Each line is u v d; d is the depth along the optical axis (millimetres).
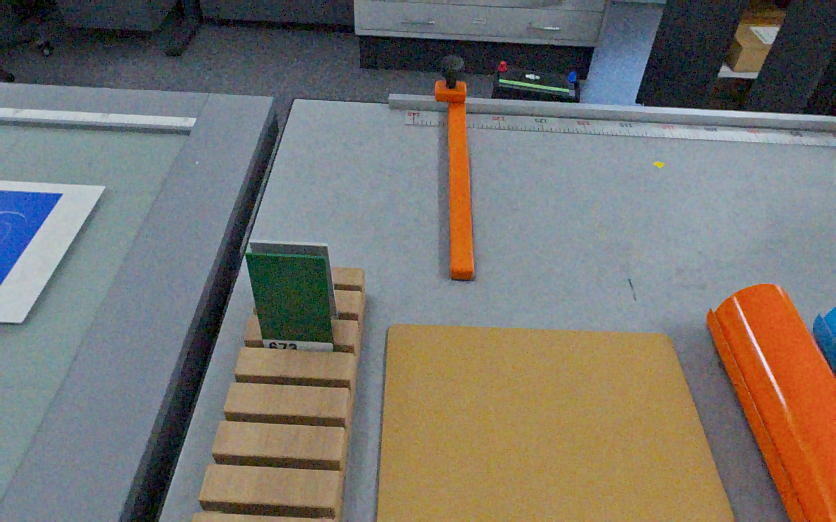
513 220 492
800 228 497
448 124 572
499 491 331
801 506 305
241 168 528
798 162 563
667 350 402
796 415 320
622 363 393
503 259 460
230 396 331
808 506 300
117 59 2458
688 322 423
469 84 2414
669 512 326
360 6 2256
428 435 353
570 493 332
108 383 373
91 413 359
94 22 2367
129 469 336
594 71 2524
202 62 2464
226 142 554
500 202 507
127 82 2336
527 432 356
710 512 327
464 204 483
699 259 468
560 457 346
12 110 577
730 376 373
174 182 511
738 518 328
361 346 399
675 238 484
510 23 2278
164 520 317
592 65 2560
